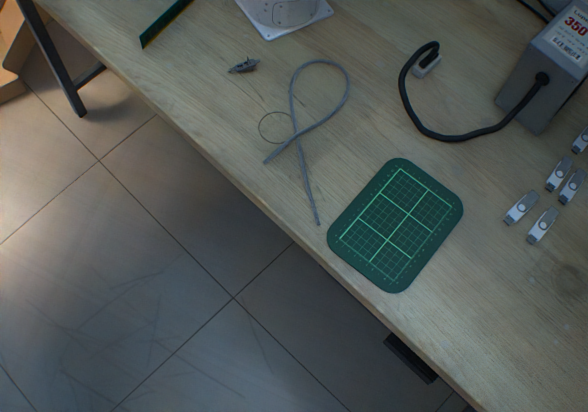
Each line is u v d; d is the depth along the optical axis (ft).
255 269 5.216
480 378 2.311
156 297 5.105
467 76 2.860
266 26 2.919
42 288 5.109
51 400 4.749
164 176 5.535
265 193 2.595
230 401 4.791
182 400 4.785
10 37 5.749
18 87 5.761
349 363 4.926
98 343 4.943
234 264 5.229
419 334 2.376
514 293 2.446
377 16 2.990
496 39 2.961
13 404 4.720
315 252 2.504
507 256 2.508
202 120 2.727
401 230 2.532
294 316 5.068
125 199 5.441
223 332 5.004
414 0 3.044
